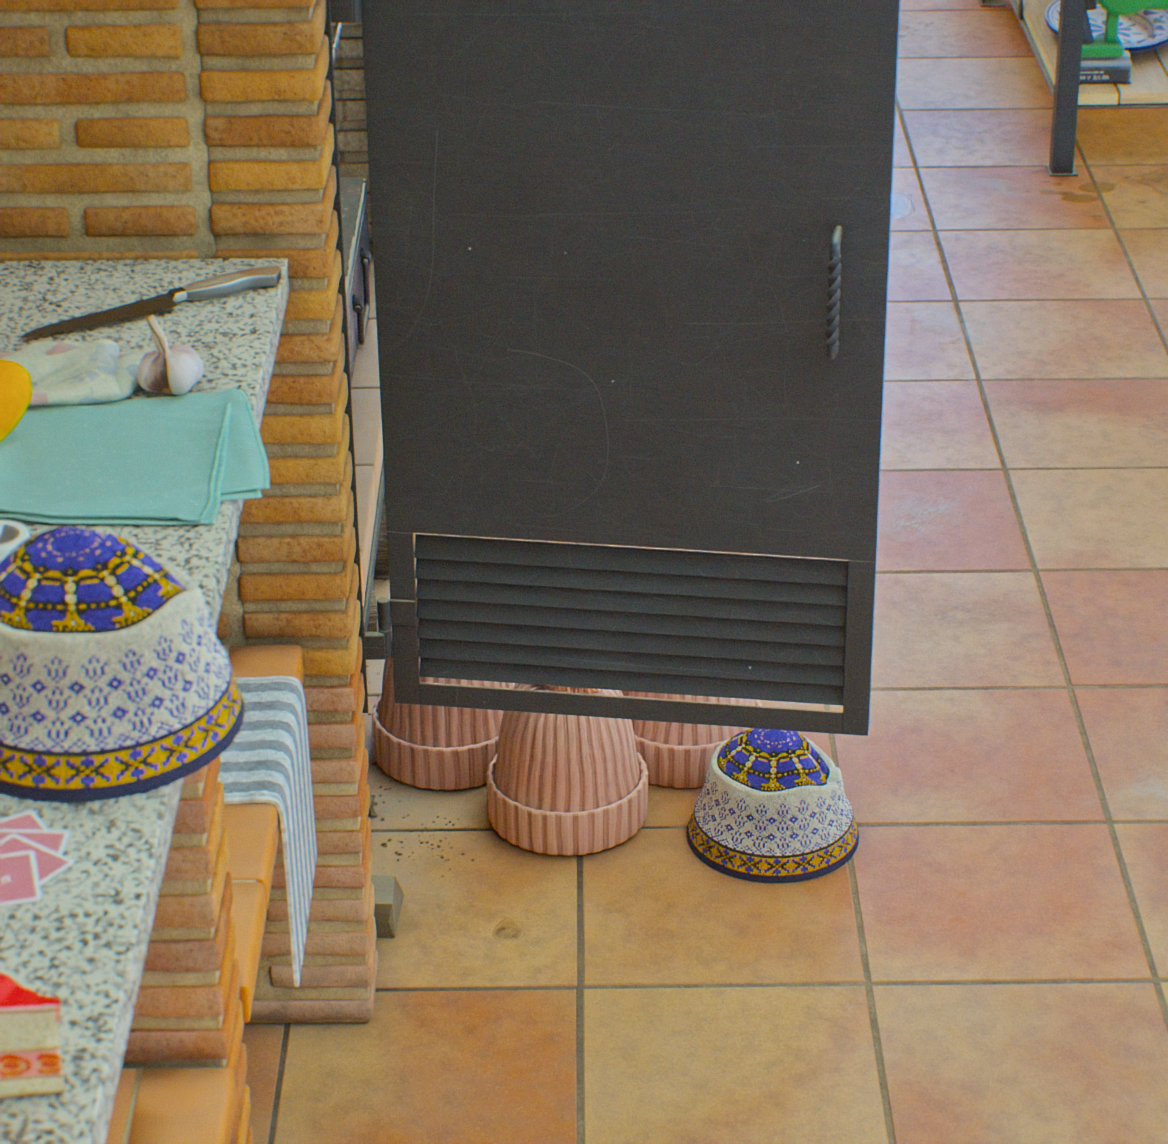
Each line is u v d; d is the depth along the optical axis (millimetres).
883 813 3595
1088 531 4246
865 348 2898
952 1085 3126
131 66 2699
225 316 2660
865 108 2778
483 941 3367
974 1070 3149
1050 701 3825
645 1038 3204
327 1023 3234
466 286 2932
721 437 2969
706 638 3103
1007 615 4029
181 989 2347
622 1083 3136
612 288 2908
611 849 3531
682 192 2848
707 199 2847
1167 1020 3225
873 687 3862
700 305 2903
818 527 3002
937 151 5642
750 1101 3107
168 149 2739
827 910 3414
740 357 2923
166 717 1954
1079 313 4945
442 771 3633
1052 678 3878
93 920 1825
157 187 2753
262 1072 3159
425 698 3176
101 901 1843
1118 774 3667
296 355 2837
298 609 2982
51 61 2697
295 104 2721
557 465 3013
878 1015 3236
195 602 1977
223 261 2775
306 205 2764
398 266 2932
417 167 2878
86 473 2356
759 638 3084
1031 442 4507
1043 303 4984
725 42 2768
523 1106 3103
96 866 1878
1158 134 5712
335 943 3176
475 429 3008
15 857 1887
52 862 1882
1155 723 3774
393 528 3079
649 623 3100
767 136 2807
